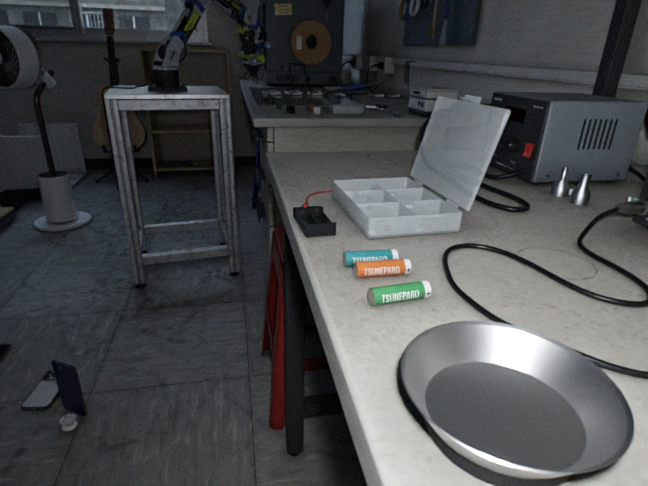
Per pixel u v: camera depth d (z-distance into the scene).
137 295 1.782
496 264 0.421
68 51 3.208
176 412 1.220
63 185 2.358
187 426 1.176
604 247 0.467
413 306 0.347
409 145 1.395
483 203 0.591
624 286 0.388
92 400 1.252
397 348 0.297
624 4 0.810
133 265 1.786
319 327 0.352
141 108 1.575
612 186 0.692
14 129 3.341
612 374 0.279
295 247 0.474
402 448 0.222
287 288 0.898
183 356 1.440
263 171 1.555
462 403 0.235
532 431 0.219
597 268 0.420
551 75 1.044
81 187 3.090
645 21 0.820
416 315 0.335
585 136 0.658
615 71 0.853
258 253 2.180
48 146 2.305
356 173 0.720
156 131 3.252
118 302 1.730
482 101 1.365
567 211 0.573
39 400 1.232
